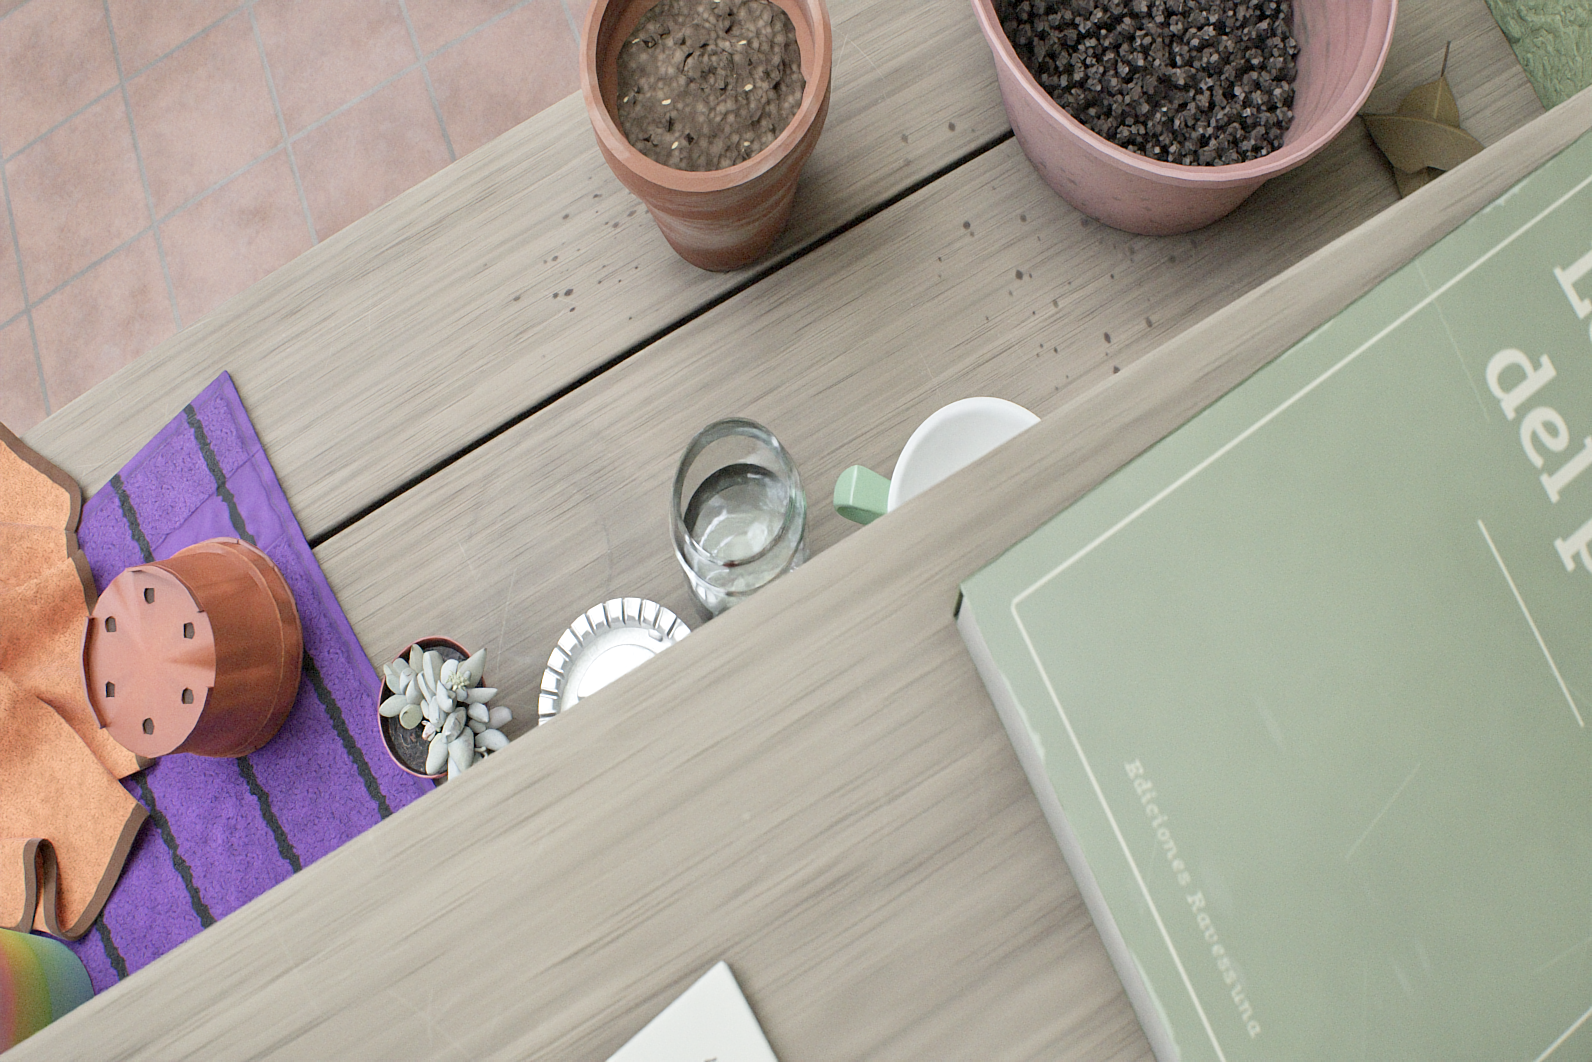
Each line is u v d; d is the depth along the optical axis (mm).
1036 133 711
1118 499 289
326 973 290
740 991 285
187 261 1728
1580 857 269
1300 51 750
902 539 309
